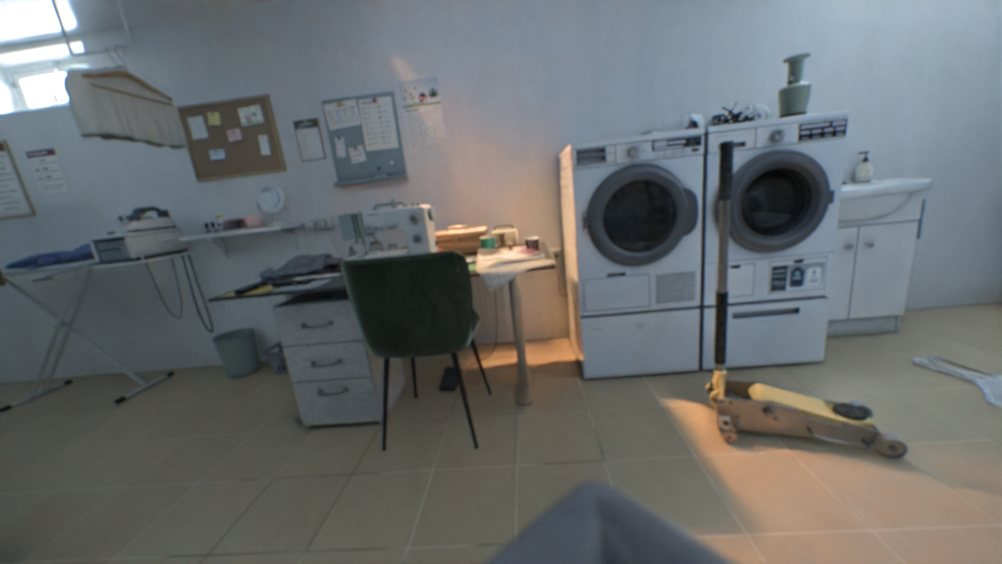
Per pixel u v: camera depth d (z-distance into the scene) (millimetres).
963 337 2022
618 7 2116
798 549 1014
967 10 2031
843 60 2119
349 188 2446
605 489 372
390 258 1356
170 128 2036
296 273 2028
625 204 2270
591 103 2244
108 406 2350
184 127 2397
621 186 1724
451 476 1426
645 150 1702
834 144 1660
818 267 1793
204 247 2600
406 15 2183
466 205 2432
